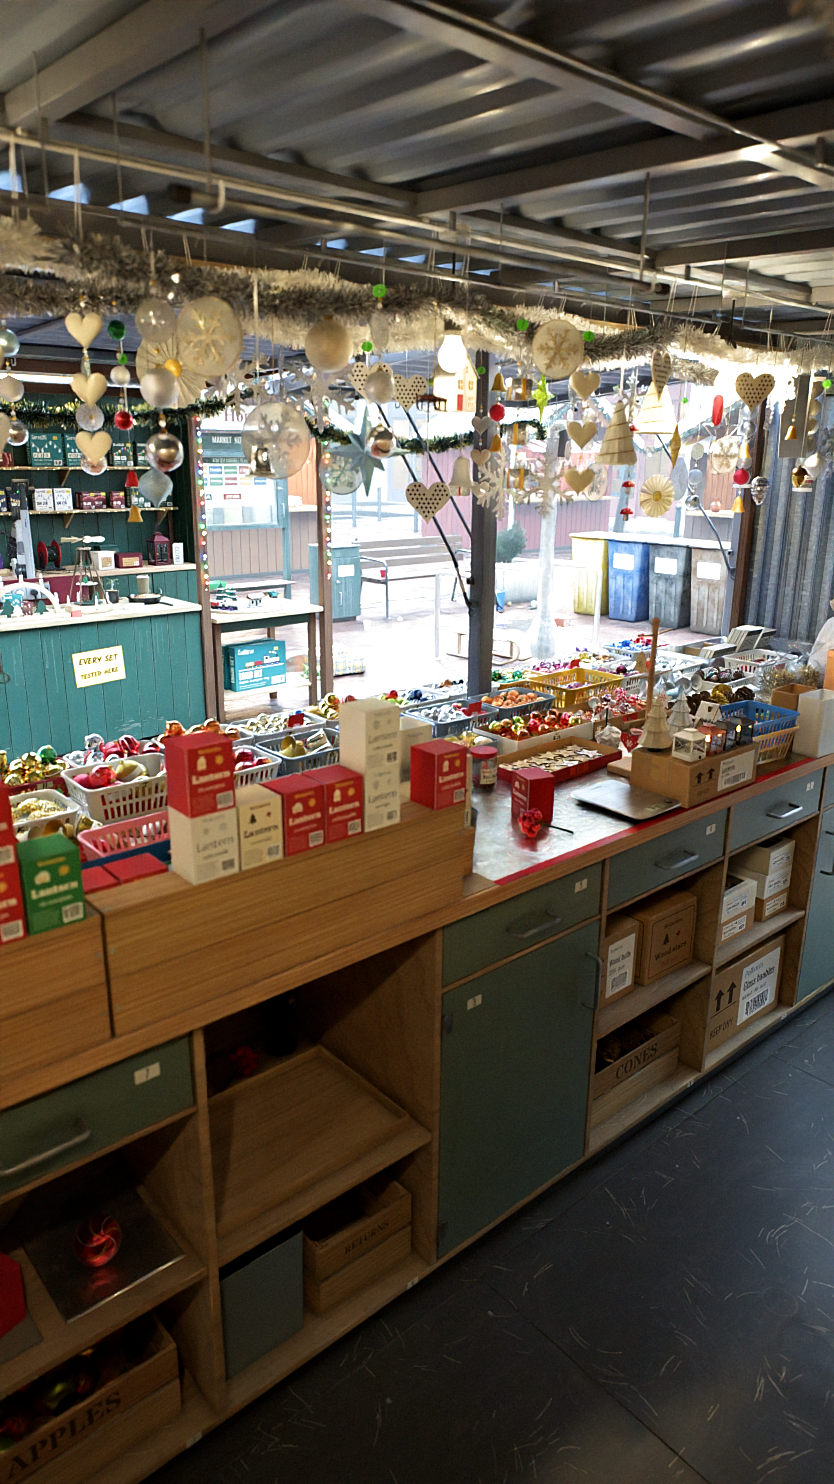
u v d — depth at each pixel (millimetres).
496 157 1578
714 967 2578
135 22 1049
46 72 1232
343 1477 1698
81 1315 1515
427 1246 2021
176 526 7962
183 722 6007
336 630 9893
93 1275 1588
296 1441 1759
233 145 1588
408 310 1789
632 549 10273
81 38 1138
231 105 1362
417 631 9876
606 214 2008
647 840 2170
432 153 1613
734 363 2509
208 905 1421
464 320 1893
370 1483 1688
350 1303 1936
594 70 984
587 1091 2296
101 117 1438
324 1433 1774
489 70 1194
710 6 1037
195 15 962
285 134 1493
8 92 1340
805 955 2967
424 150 1616
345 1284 1928
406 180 1821
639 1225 2260
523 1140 2154
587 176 1540
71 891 1267
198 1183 1572
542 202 1952
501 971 1958
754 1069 2840
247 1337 1779
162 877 1420
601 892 2144
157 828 2051
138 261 1439
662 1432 1781
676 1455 1740
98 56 1124
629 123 1381
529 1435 1773
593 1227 2253
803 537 3814
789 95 1287
